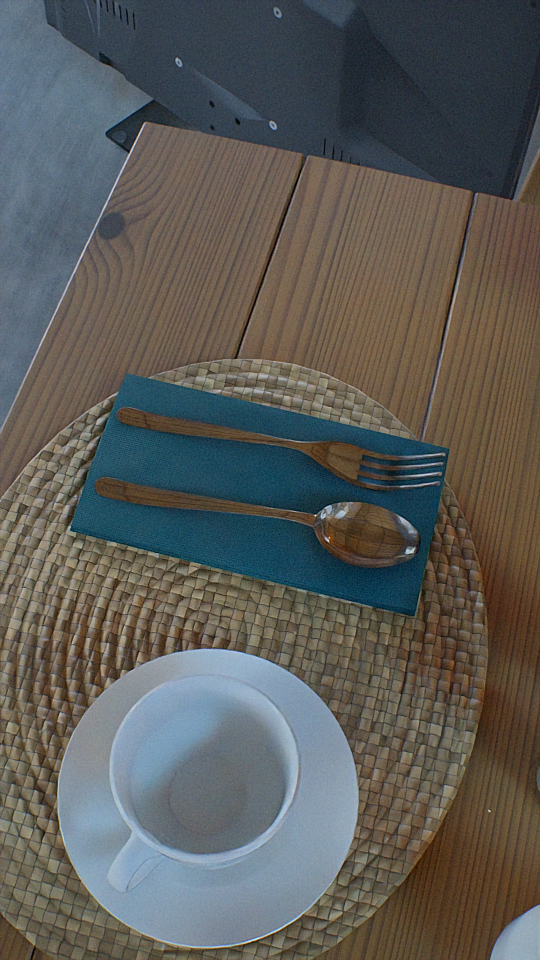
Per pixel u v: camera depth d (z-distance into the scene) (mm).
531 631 613
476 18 1221
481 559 635
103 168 1811
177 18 1595
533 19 1163
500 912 536
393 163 1481
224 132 1704
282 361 702
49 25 1999
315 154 1573
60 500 642
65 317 716
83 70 1935
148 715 522
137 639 601
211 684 522
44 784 559
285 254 746
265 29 1469
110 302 723
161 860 516
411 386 694
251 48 1518
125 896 517
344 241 753
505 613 619
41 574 619
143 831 483
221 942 505
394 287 734
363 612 611
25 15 2014
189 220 760
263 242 751
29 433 672
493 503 654
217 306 723
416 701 587
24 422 676
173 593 615
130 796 517
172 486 640
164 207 766
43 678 588
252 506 620
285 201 771
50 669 592
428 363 704
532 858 550
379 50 1370
